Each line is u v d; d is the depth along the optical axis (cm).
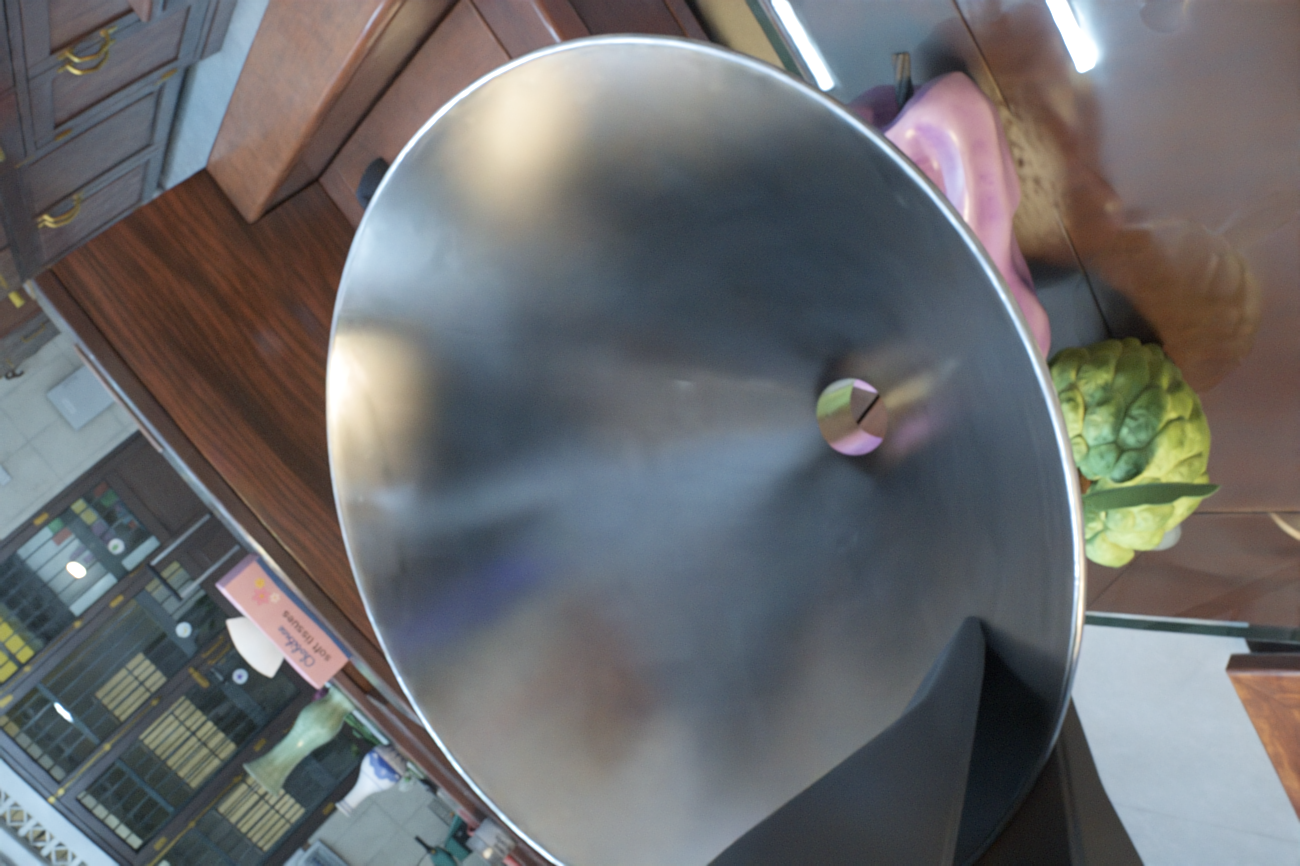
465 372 18.4
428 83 83.1
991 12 30.0
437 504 19.0
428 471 18.8
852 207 11.8
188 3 157.3
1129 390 28.9
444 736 17.8
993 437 11.5
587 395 19.6
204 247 105.3
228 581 107.4
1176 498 24.9
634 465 20.4
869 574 17.7
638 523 20.3
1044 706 9.7
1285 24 23.5
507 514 19.5
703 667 18.4
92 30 139.3
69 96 157.5
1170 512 28.7
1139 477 28.5
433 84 82.7
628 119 13.2
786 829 7.5
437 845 538.2
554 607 19.3
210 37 180.6
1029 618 10.5
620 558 20.0
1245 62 25.1
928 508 16.1
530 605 19.2
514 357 18.6
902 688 14.3
